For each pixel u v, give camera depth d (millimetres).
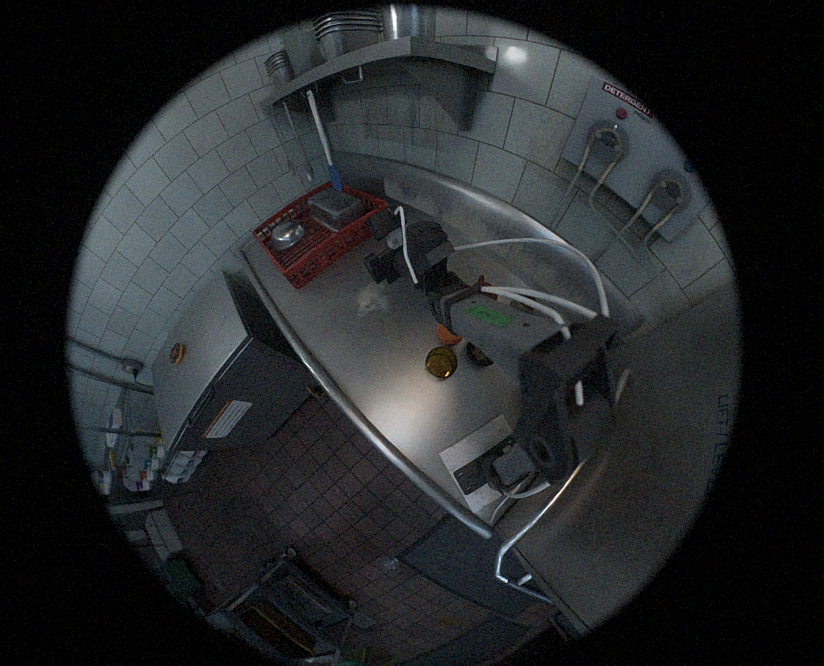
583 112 105
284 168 639
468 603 705
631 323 349
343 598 754
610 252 315
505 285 617
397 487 1131
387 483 1143
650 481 115
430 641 514
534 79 122
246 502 1048
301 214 815
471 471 415
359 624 622
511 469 231
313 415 1317
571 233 379
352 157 687
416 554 927
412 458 454
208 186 423
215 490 1054
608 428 105
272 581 658
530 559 199
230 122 282
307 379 1086
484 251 659
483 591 739
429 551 933
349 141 618
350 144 633
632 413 239
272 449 1225
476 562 865
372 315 595
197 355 549
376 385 522
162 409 468
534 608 557
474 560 874
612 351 427
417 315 588
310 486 1133
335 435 1266
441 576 838
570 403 127
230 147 371
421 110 350
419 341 560
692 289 143
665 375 187
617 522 121
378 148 581
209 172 382
